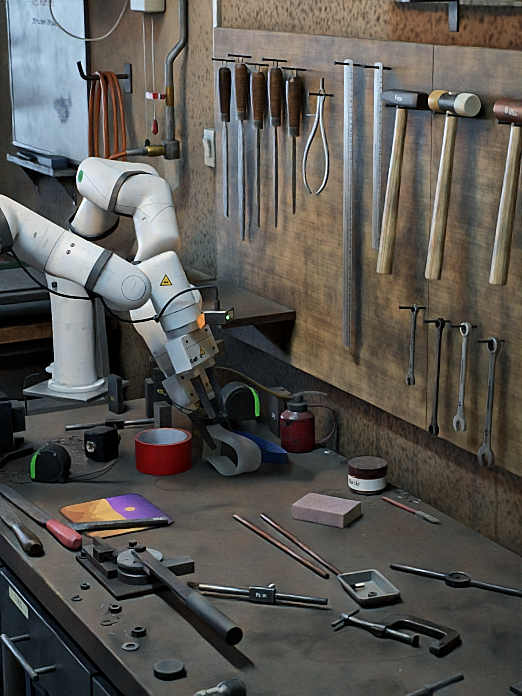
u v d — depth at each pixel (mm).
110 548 2316
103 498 2641
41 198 4348
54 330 3261
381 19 2583
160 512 2572
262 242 3027
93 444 2826
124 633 2118
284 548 2398
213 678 1983
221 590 2224
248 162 3037
